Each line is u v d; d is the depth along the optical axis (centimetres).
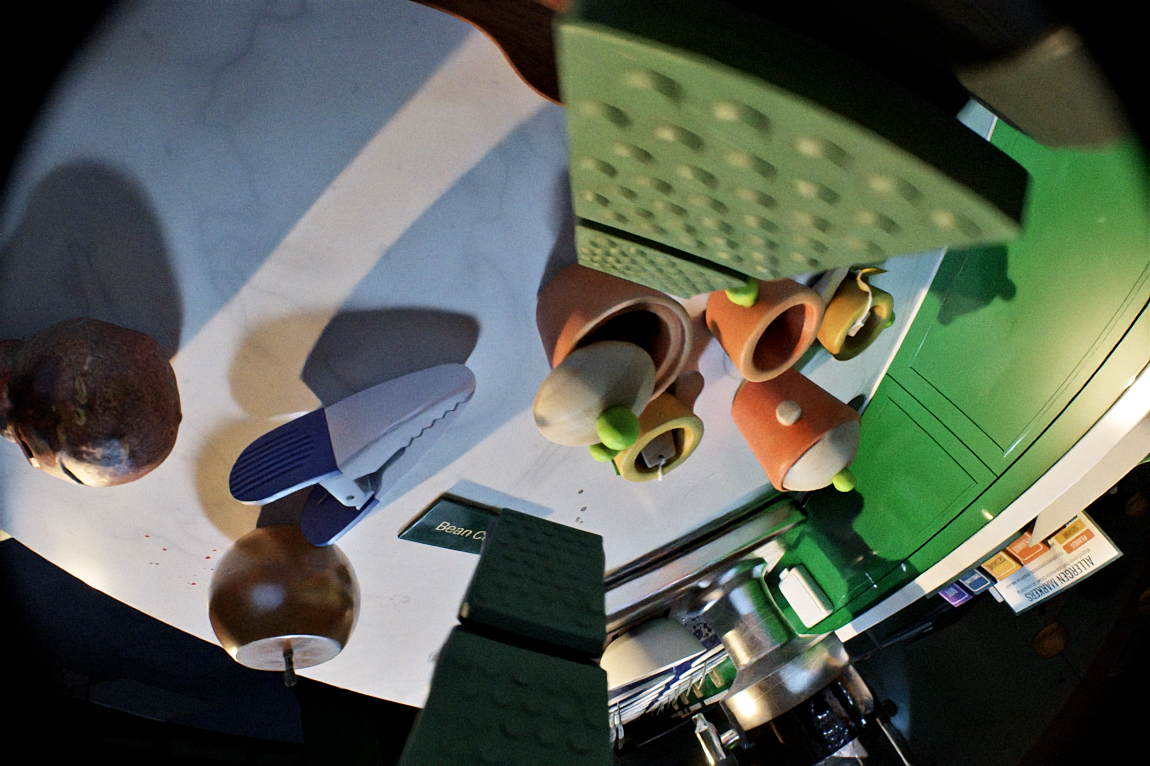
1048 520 27.8
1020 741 271.6
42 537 13.8
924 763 385.7
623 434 14.6
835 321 24.0
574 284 16.1
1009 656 351.8
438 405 16.8
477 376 19.8
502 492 26.8
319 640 17.3
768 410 27.1
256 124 9.8
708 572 46.2
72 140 7.2
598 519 34.7
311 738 237.6
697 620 72.3
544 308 17.0
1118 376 19.0
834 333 24.1
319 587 17.7
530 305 18.4
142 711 187.9
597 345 14.7
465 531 27.4
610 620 43.5
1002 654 355.8
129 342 10.0
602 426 14.9
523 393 21.7
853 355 26.3
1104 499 566.4
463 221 14.7
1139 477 536.9
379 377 17.6
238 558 16.8
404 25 9.8
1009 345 26.8
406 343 17.1
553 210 15.8
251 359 14.4
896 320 34.2
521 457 25.1
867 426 44.9
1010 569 36.8
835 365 34.4
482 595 6.6
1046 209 20.8
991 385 29.3
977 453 32.1
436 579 31.2
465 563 31.1
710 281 6.1
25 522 12.8
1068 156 17.9
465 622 6.6
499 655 5.6
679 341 17.2
